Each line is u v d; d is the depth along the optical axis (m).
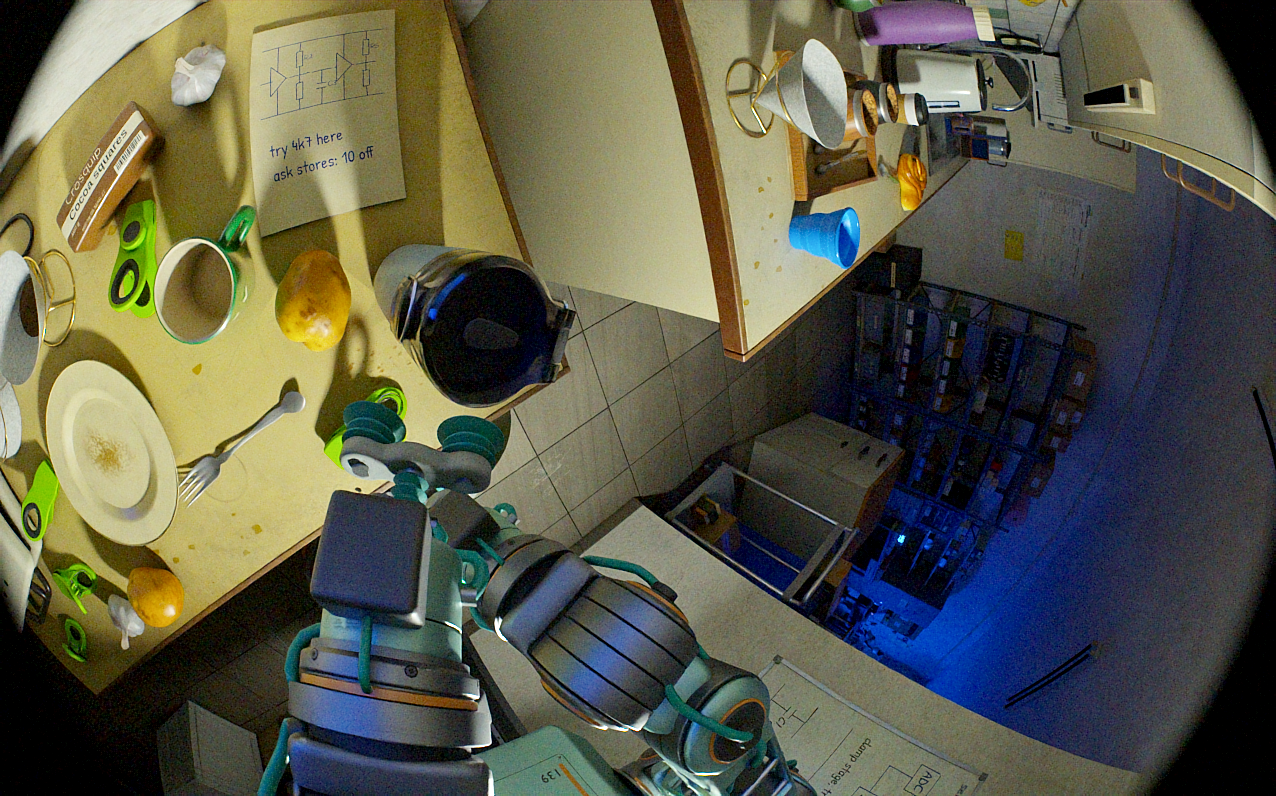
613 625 0.168
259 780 0.539
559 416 1.469
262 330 0.282
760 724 0.173
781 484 2.312
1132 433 1.463
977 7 0.315
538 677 1.199
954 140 1.200
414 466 0.155
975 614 3.451
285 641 0.912
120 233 0.134
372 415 0.160
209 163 0.197
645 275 0.596
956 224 2.251
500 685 1.181
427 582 0.106
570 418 1.503
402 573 0.091
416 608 0.087
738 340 0.499
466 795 0.068
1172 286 0.907
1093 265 1.464
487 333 0.183
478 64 0.617
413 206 0.350
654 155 0.453
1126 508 1.249
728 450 2.276
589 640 0.163
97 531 0.133
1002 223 1.950
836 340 2.873
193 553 0.246
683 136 0.405
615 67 0.411
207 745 0.448
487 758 0.431
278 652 0.891
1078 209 1.408
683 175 0.439
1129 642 0.569
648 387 1.716
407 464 0.154
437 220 0.370
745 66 0.371
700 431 2.045
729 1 0.328
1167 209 0.762
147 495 0.199
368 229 0.328
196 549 0.249
